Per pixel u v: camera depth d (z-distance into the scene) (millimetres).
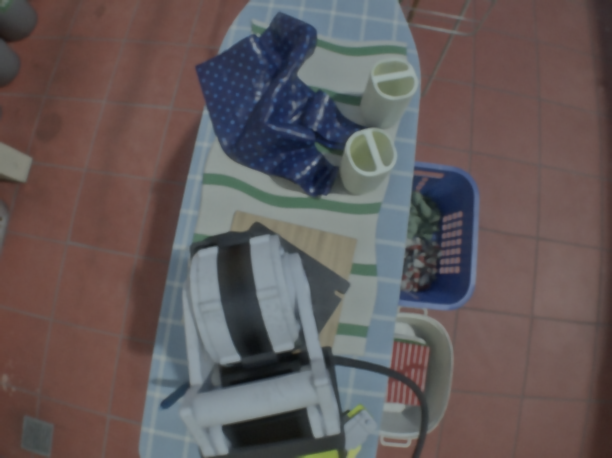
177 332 575
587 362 1390
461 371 1394
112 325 1430
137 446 1350
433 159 1537
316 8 671
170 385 561
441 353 1313
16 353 1409
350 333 572
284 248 260
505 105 1578
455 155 1539
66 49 1644
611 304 1428
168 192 1519
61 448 1344
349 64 649
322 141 620
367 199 606
